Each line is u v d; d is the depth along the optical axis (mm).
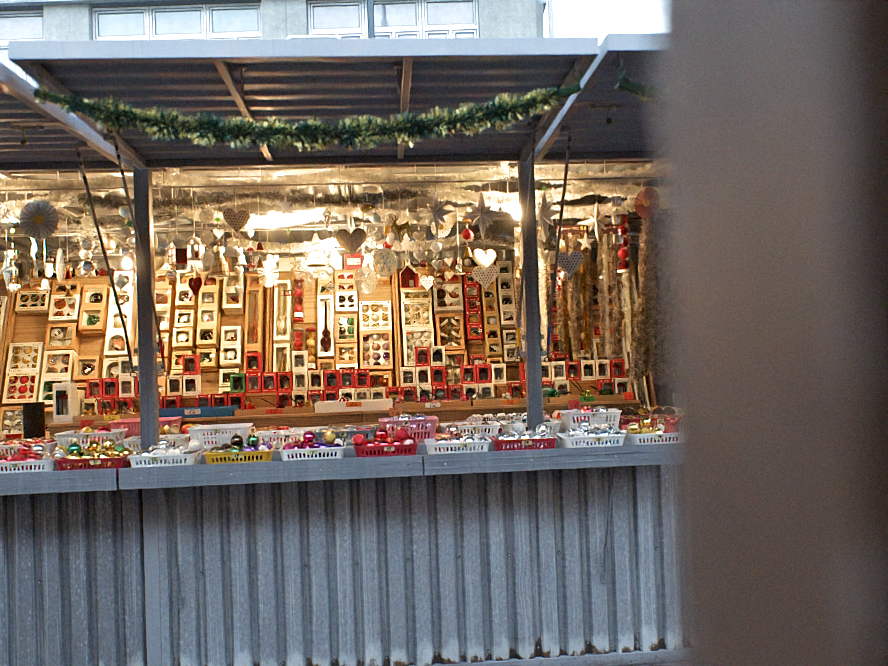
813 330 150
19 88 2323
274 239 6141
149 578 3408
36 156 3232
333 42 2268
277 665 3444
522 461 3259
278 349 5814
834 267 142
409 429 3584
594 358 5817
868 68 140
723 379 190
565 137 3274
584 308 4548
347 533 3473
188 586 3423
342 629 3463
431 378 4471
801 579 157
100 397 4336
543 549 3537
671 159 220
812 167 148
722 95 185
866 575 138
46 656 3371
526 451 3261
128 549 3405
